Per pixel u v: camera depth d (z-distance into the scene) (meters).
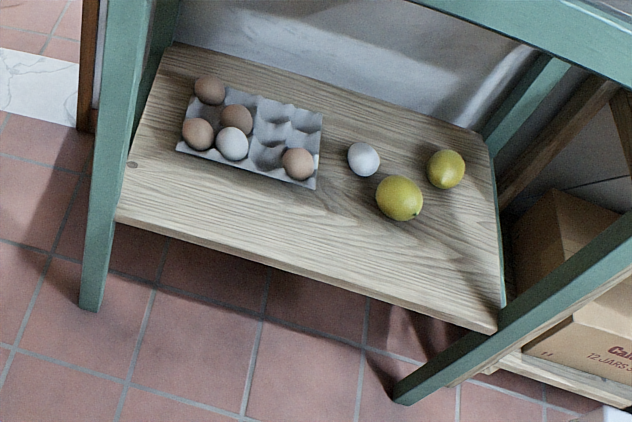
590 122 0.770
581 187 0.879
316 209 0.785
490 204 0.795
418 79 0.852
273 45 0.906
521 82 0.755
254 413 0.966
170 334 1.031
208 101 0.839
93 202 0.769
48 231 1.125
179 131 0.845
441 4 0.368
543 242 0.851
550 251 0.828
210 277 1.080
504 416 0.953
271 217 0.778
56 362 1.009
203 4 0.885
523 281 0.891
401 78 0.864
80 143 1.222
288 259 0.749
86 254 0.887
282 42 0.895
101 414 0.968
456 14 0.370
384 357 1.008
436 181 0.782
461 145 0.847
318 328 1.034
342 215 0.781
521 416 0.952
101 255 0.875
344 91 0.891
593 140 0.793
